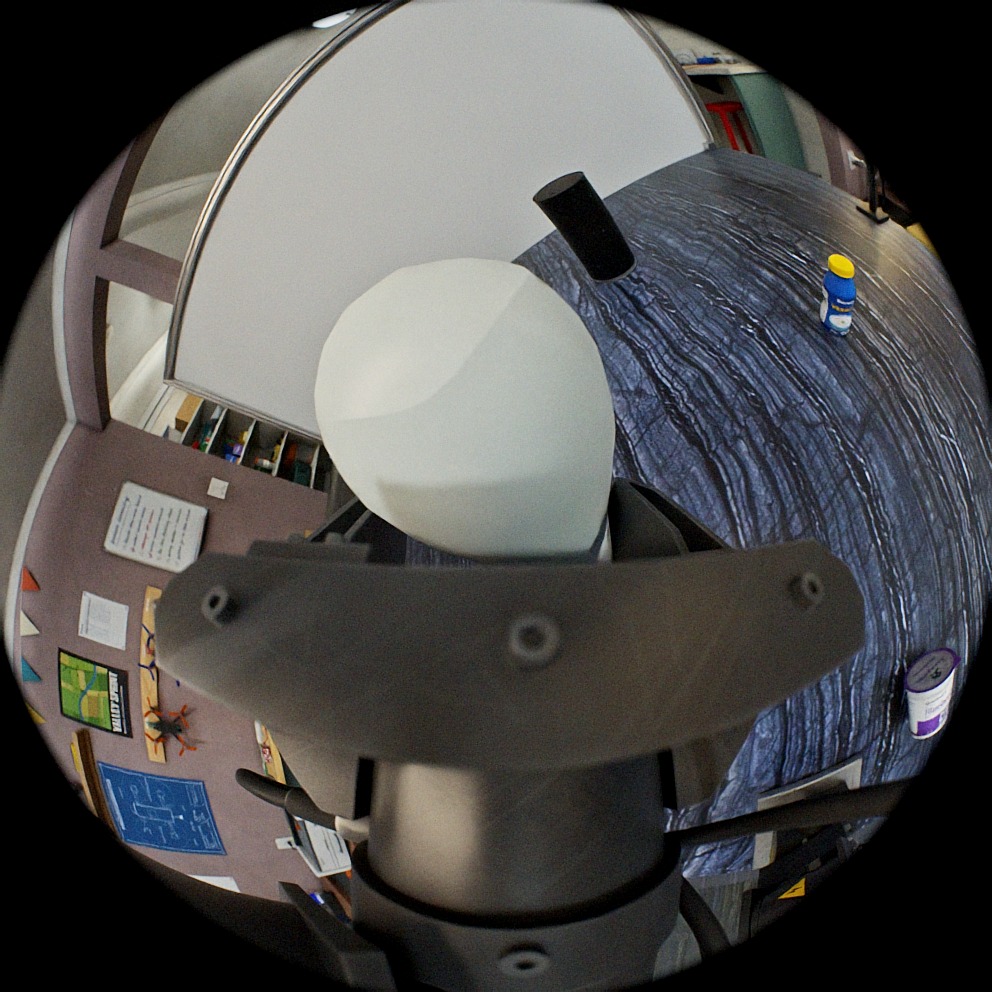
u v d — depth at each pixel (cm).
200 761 59.3
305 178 35.2
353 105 21.4
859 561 14.1
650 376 35.7
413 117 28.6
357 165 36.9
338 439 5.4
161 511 98.9
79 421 55.0
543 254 60.7
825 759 9.0
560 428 5.1
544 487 5.7
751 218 24.8
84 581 47.7
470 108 28.4
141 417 117.5
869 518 13.9
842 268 9.8
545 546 7.8
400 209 50.9
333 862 51.1
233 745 78.2
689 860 12.2
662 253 37.5
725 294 29.0
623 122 29.6
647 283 38.7
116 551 69.4
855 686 10.3
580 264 50.7
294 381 89.4
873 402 13.9
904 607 8.4
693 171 33.5
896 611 9.1
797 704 14.5
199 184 49.2
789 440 22.0
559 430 5.1
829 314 15.9
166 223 37.5
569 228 35.4
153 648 67.5
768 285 24.0
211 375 73.4
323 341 79.9
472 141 37.0
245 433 218.0
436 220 55.7
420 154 38.4
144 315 91.0
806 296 19.8
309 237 50.0
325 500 194.8
